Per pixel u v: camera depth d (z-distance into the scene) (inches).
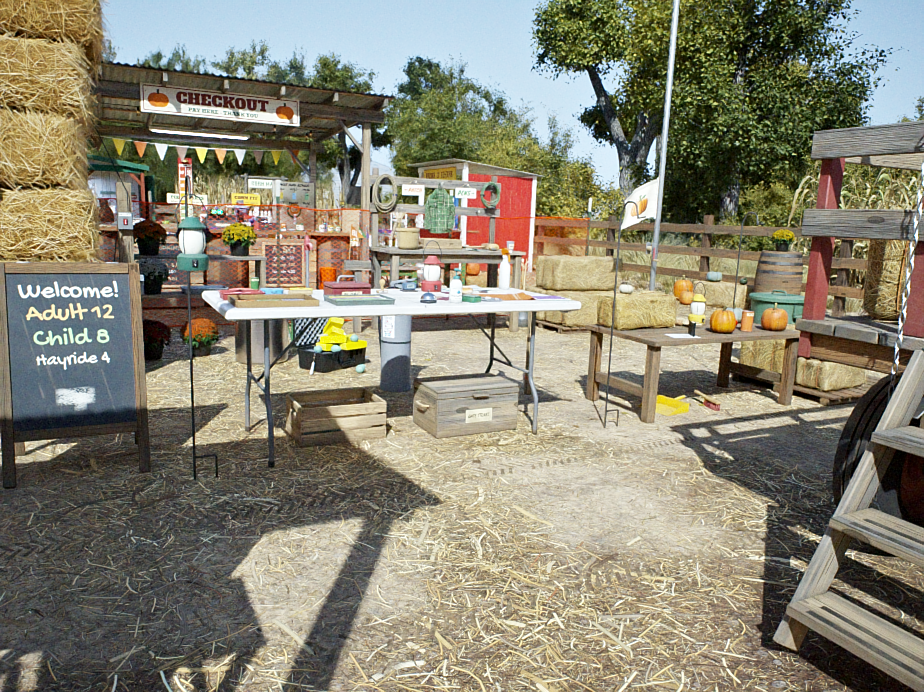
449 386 149.56
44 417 115.72
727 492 123.34
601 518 110.41
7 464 112.92
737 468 135.91
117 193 180.18
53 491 112.61
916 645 67.25
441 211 289.07
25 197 160.54
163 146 394.08
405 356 183.70
